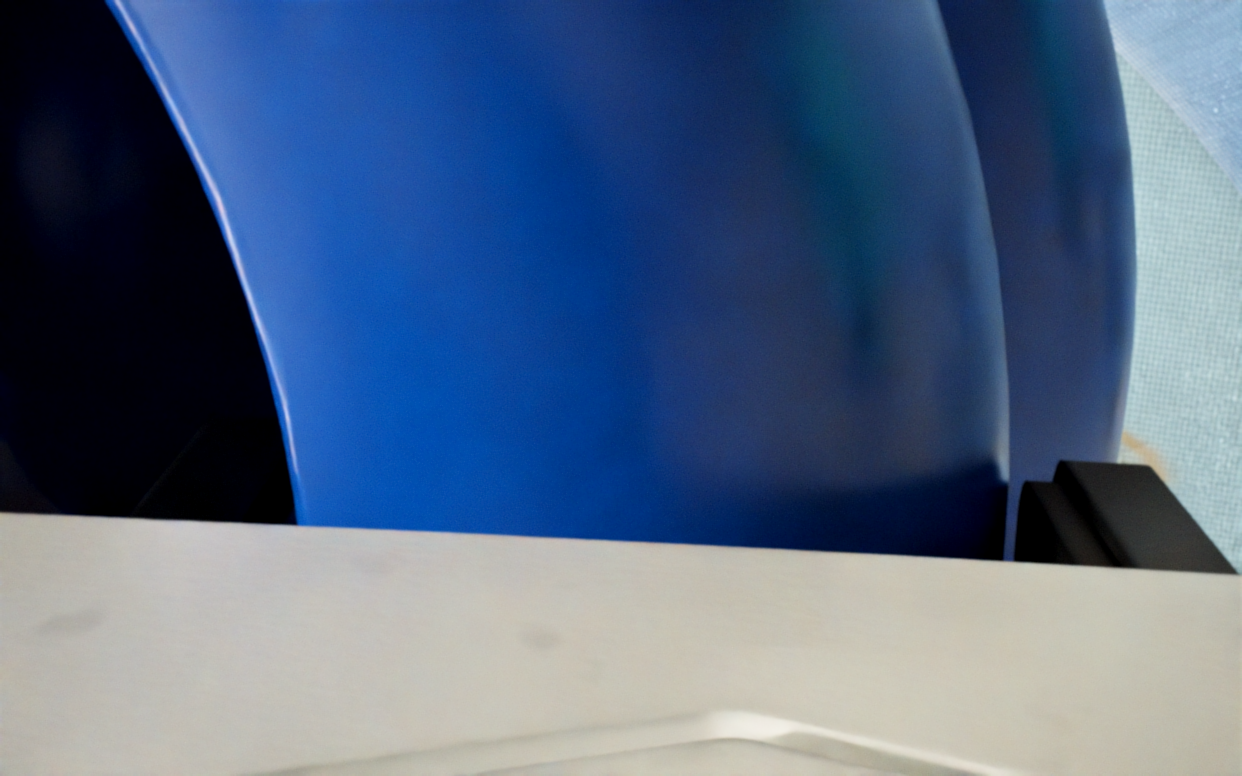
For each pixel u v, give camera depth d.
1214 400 0.531
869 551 0.134
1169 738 0.065
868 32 0.135
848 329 0.131
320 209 0.122
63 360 0.280
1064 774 0.062
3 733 0.061
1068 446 0.185
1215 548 0.135
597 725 0.063
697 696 0.066
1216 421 0.533
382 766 0.060
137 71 0.296
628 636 0.071
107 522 0.081
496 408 0.124
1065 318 0.182
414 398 0.123
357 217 0.122
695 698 0.066
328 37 0.121
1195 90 0.491
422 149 0.122
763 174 0.128
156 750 0.060
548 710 0.064
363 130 0.122
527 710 0.064
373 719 0.063
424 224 0.122
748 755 0.062
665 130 0.125
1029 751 0.063
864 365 0.132
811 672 0.068
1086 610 0.076
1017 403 0.181
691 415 0.126
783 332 0.128
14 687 0.065
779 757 0.062
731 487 0.128
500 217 0.122
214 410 0.296
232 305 0.299
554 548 0.080
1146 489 0.147
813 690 0.067
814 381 0.130
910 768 0.063
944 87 0.142
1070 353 0.183
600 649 0.070
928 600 0.076
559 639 0.070
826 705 0.066
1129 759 0.063
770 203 0.128
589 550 0.080
